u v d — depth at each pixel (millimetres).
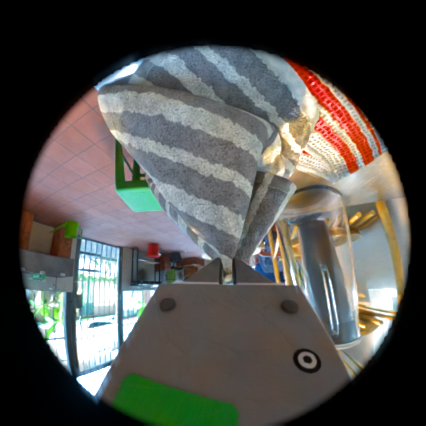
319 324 53
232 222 118
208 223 122
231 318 58
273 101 115
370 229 663
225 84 105
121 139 136
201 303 66
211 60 90
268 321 56
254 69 91
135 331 53
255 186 143
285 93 108
